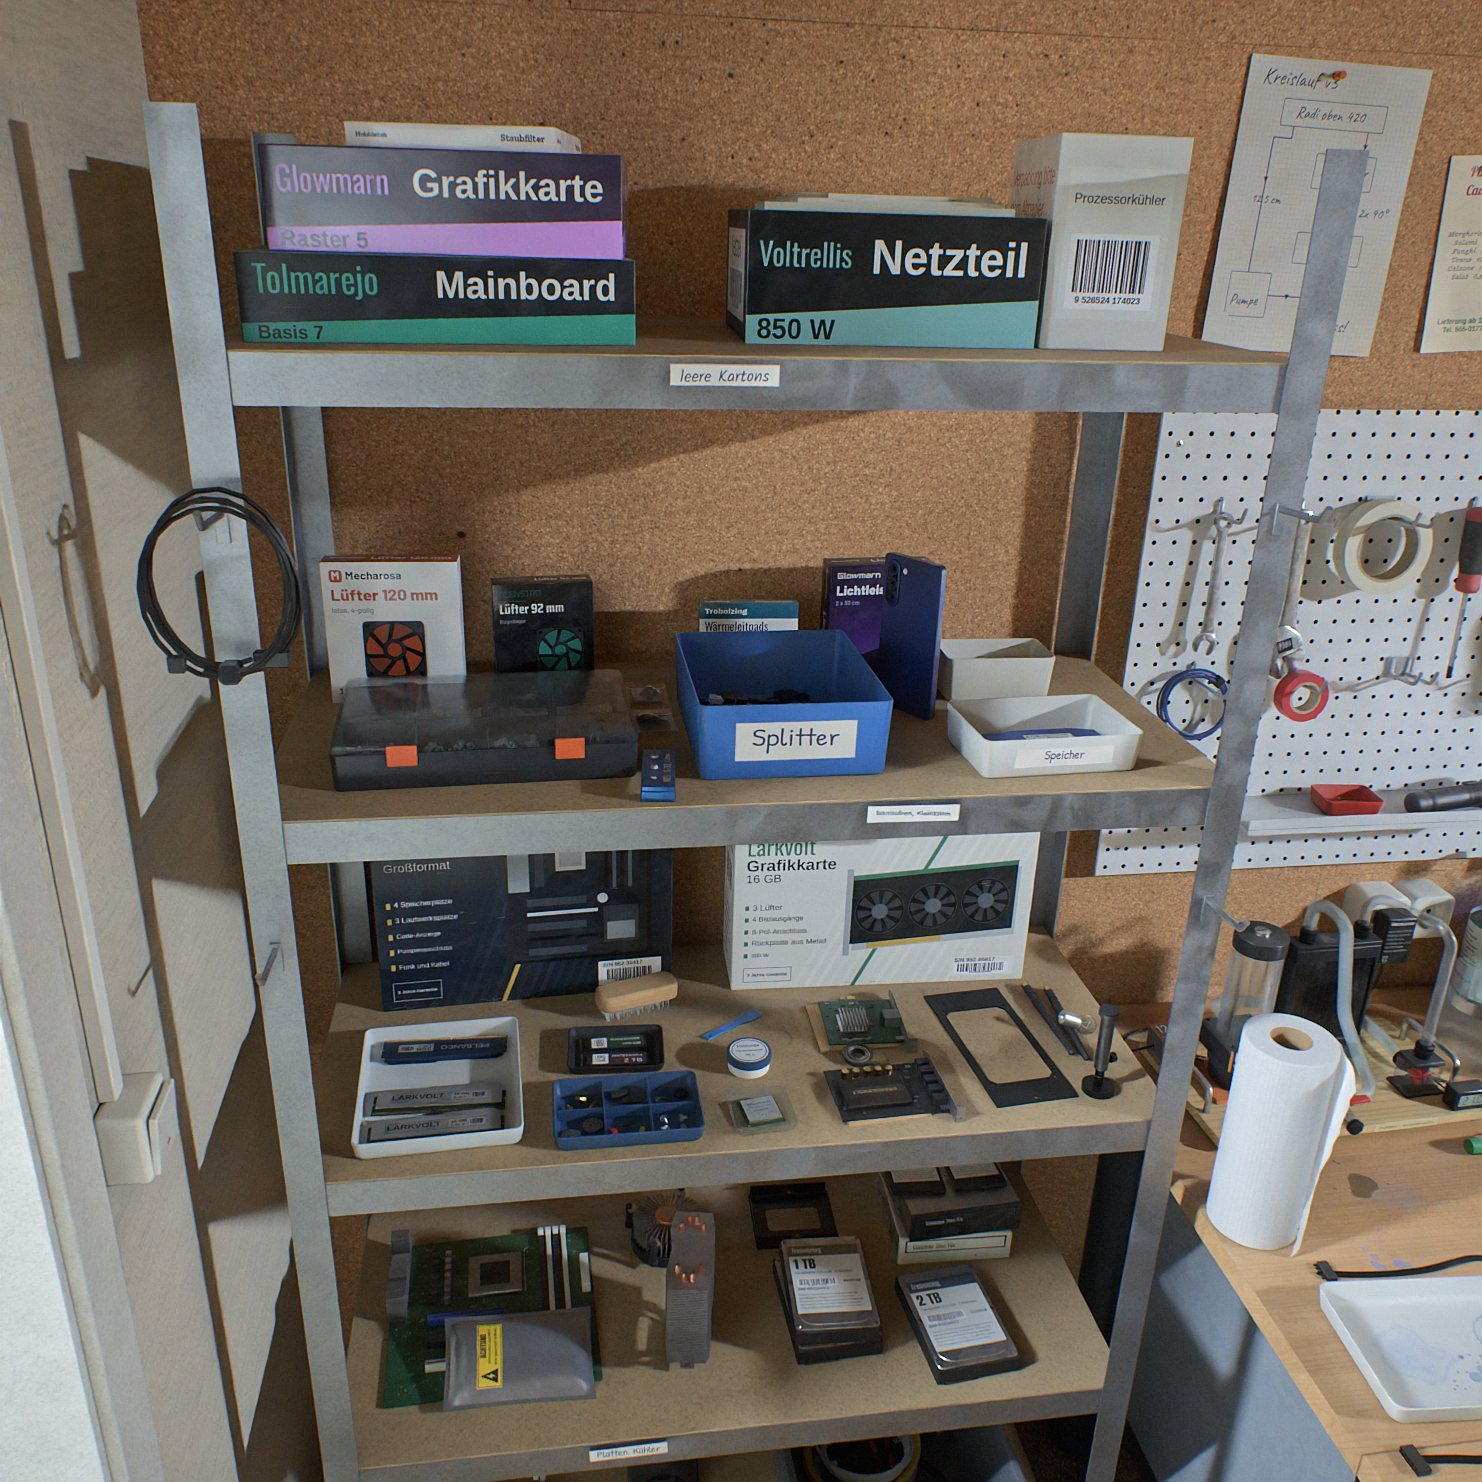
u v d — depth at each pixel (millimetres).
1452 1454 1141
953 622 1552
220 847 1407
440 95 1262
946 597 1539
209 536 981
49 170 969
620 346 1035
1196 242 1424
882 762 1198
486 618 1466
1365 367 1508
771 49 1290
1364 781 1700
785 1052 1434
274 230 982
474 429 1385
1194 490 1510
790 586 1505
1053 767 1208
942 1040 1464
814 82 1307
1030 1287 1625
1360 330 1483
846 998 1530
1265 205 1417
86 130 1053
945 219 1062
